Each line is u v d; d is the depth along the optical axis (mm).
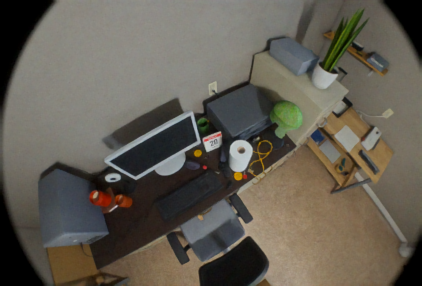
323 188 1840
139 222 873
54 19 319
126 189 957
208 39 772
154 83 815
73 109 614
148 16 517
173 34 647
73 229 574
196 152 1084
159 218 887
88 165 951
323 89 850
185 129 824
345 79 1427
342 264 1384
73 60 465
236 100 1078
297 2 809
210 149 1083
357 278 1276
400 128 1087
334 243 1512
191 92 1041
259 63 1028
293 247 1541
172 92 945
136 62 656
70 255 1179
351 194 1772
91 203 820
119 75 652
